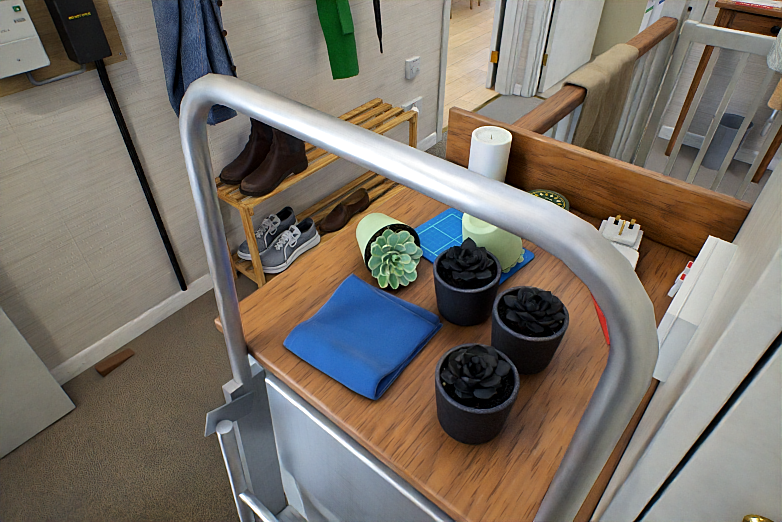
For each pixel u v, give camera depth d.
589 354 0.652
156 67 1.519
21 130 1.316
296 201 2.254
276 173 1.770
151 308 1.880
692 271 0.504
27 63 1.201
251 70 1.783
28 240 1.444
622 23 3.784
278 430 0.719
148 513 1.392
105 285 1.694
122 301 1.772
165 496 1.427
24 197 1.389
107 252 1.649
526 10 3.128
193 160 0.479
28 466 1.495
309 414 0.619
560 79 3.628
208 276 2.020
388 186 2.438
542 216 0.261
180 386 1.703
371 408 0.594
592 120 1.409
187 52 1.417
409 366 0.639
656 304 0.718
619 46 1.501
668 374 0.498
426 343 0.666
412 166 0.301
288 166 1.807
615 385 0.276
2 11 1.130
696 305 0.469
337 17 1.846
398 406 0.595
